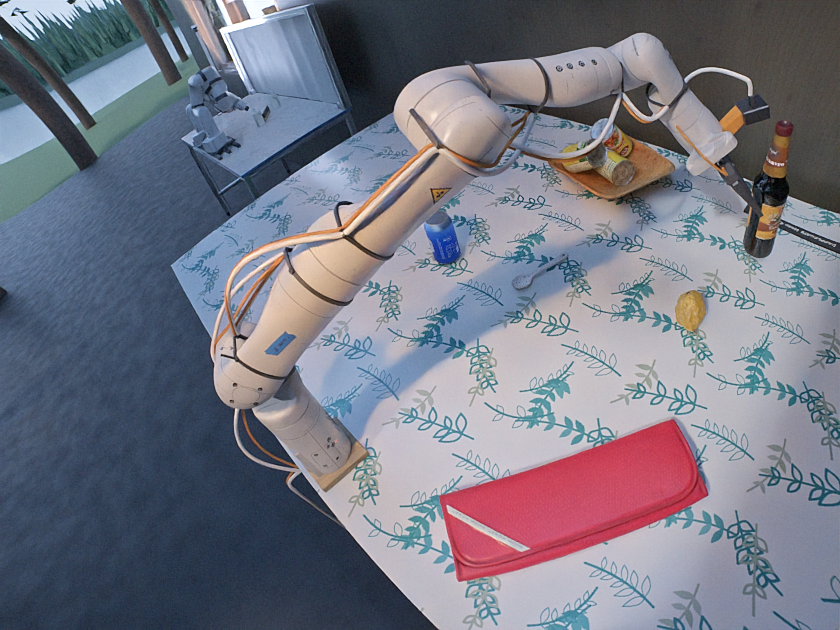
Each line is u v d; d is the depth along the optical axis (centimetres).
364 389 92.5
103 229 462.3
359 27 195.6
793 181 99.4
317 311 51.9
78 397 262.1
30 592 170.6
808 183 96.3
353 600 145.1
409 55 187.1
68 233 512.6
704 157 55.7
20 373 307.5
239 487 188.2
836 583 47.7
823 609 46.5
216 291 129.6
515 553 61.3
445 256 108.3
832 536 50.8
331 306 52.1
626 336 85.0
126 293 333.7
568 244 105.5
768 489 57.6
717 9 86.5
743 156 107.7
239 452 201.2
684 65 103.4
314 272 49.2
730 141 52.8
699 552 55.4
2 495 217.5
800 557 50.2
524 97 49.4
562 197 117.7
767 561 51.2
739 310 81.0
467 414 83.1
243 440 205.4
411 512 73.0
